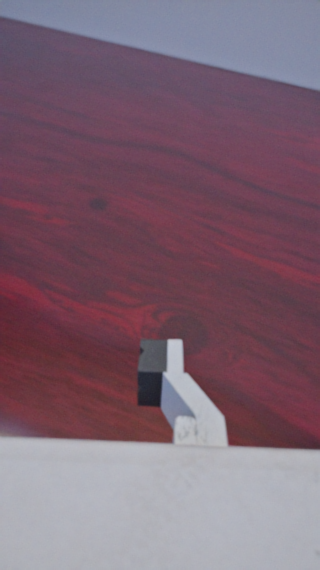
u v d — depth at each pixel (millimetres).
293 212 363
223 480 85
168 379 120
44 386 238
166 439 222
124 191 368
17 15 641
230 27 531
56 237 322
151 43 587
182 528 77
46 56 559
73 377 243
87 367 248
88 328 267
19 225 329
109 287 291
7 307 274
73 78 518
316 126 474
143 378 125
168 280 299
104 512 79
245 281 304
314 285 306
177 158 410
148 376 124
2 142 408
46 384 239
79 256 310
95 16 592
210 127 456
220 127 458
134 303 283
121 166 394
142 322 273
